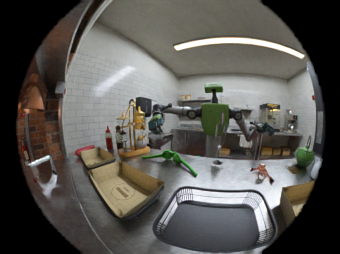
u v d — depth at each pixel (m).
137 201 0.196
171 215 0.159
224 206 0.159
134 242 0.070
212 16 0.536
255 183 0.205
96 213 0.112
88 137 0.779
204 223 0.121
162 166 0.434
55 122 0.273
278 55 0.582
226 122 0.732
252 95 1.944
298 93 0.691
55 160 0.241
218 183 0.271
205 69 2.272
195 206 0.182
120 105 1.183
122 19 0.551
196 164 0.444
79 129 0.676
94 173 0.234
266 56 0.855
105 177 0.265
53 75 0.127
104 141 0.977
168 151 0.533
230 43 1.008
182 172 0.377
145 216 0.150
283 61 0.609
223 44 1.100
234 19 0.446
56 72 0.128
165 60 1.921
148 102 1.541
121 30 0.769
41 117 0.308
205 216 0.142
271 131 0.314
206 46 1.282
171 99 2.583
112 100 1.055
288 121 1.174
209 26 0.753
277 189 0.118
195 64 2.062
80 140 0.685
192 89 2.844
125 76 1.183
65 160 0.295
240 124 0.732
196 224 0.123
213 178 0.308
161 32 0.984
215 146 0.818
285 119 1.304
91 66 0.675
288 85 1.070
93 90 0.786
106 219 0.108
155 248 0.064
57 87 0.190
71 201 0.099
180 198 0.208
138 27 0.800
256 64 1.305
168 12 0.564
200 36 1.031
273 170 0.221
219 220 0.119
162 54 1.661
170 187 0.278
